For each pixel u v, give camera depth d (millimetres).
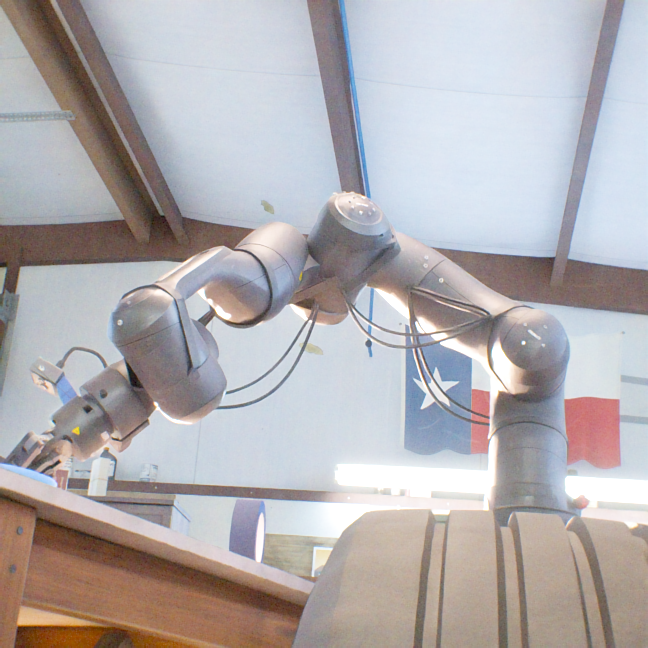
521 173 7162
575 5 5638
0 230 8735
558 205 7519
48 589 1415
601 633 483
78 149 7707
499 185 7333
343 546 562
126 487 7873
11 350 8516
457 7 5761
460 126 6755
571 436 7827
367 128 6999
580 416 7844
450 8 5778
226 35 6305
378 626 476
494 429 1807
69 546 1453
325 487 7963
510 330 1756
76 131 7159
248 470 8053
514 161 7038
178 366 1548
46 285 8671
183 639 1650
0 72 6913
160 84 6904
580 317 8197
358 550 551
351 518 7658
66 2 5966
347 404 8141
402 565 521
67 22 6123
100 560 1502
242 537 1836
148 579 1585
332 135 6730
